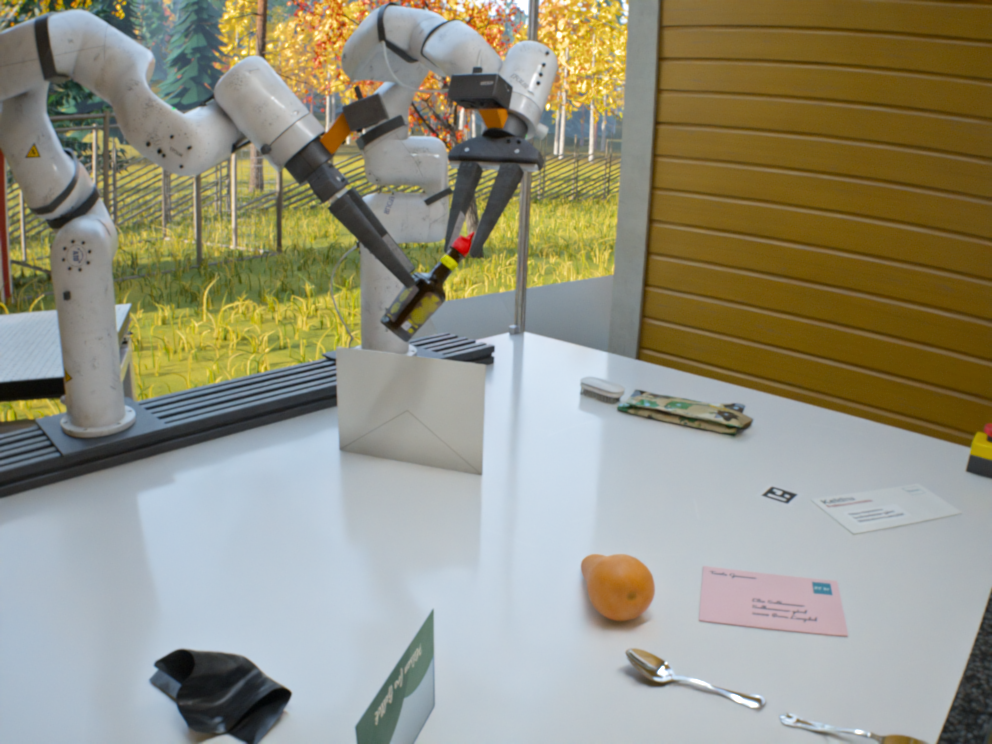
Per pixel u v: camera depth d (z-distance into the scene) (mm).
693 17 2617
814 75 2359
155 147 779
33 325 2250
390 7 1154
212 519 896
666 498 1020
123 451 1028
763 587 796
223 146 817
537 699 622
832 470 1121
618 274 3079
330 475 1046
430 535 899
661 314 2999
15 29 712
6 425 1747
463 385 1042
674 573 832
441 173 1371
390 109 1335
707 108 2673
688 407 1294
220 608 717
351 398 1101
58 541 796
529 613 751
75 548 788
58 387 1753
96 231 944
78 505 890
